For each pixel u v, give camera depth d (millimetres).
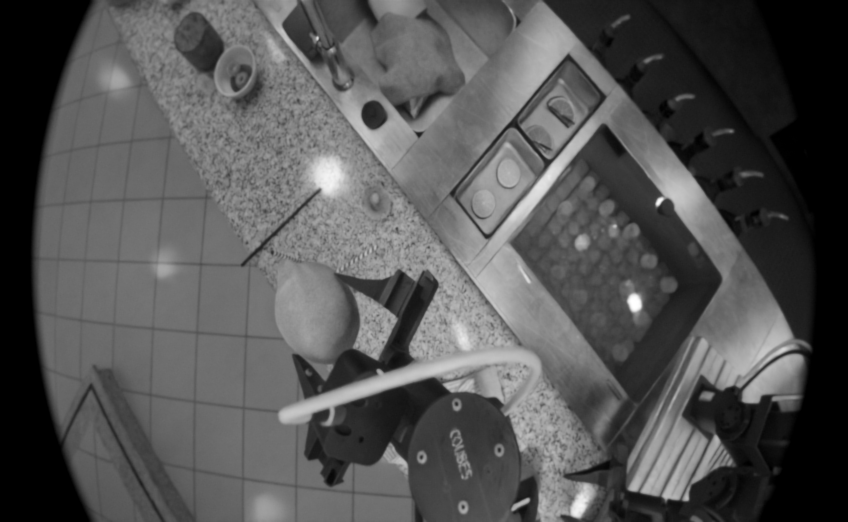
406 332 297
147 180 1874
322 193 662
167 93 703
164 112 702
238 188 672
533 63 727
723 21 1317
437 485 178
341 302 329
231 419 1728
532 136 763
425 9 943
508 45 733
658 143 698
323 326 315
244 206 668
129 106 1929
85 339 1813
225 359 1757
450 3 917
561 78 781
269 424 1716
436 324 629
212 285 1796
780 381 637
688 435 556
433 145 721
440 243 649
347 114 716
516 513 194
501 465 176
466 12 885
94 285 1838
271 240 659
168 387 1760
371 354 631
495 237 698
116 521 1569
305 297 310
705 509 384
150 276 1821
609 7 1675
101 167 1905
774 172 1554
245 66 682
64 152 1941
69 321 1830
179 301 1798
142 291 1816
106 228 1865
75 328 1823
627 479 562
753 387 641
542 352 674
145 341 1790
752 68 1318
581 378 665
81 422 1627
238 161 678
